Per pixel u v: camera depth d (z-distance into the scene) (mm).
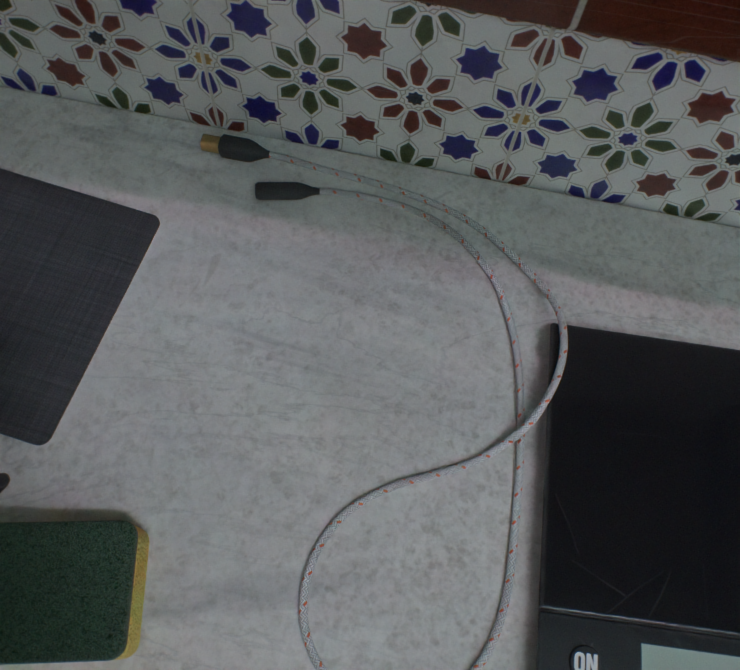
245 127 492
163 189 470
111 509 390
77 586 344
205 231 460
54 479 394
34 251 445
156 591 375
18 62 473
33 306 431
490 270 457
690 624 369
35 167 471
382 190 481
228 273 449
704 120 409
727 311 461
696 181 458
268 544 388
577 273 465
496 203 482
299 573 383
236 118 485
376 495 397
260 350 431
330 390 424
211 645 367
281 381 424
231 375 424
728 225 493
